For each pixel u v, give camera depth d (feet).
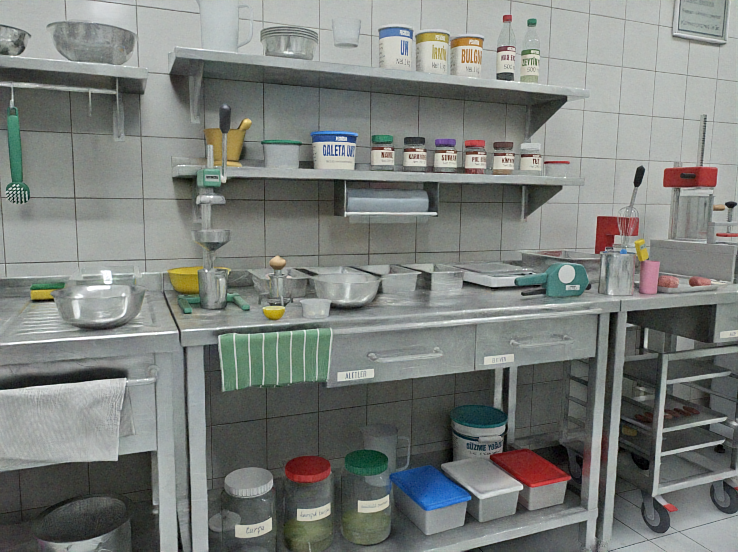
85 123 5.992
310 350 4.705
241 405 6.974
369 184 7.255
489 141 7.824
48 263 6.019
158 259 6.424
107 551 5.090
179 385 6.427
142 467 6.626
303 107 6.822
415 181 6.601
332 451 7.502
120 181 6.181
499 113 7.830
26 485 6.194
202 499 4.797
